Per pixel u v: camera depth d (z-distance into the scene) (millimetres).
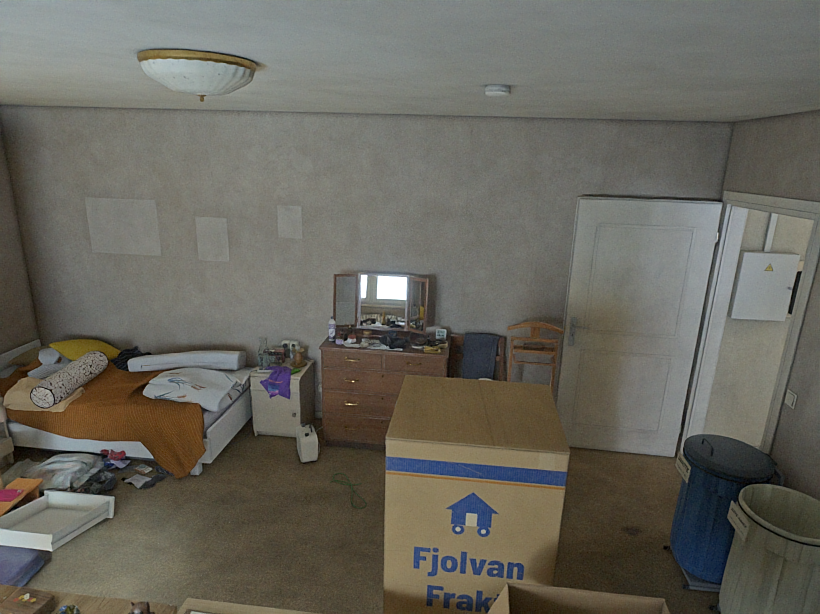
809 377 2661
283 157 3994
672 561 3047
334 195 4031
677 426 4051
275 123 3931
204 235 4234
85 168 4189
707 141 3645
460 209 3956
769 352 3998
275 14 1181
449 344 4005
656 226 3673
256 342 4446
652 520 3393
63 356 4298
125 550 3000
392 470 1739
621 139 3701
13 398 3606
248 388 4289
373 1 1059
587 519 3383
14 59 1915
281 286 4283
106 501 3238
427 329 4247
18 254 4403
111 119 4058
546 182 3835
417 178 3928
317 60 1742
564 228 3911
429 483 1737
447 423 1808
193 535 3134
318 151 3953
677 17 1105
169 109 3988
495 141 3796
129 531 3150
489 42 1395
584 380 4058
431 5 1074
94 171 4188
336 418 4034
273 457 3963
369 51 1565
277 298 4315
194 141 4034
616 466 3986
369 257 4135
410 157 3892
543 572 1784
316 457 3889
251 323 4403
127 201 4226
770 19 1098
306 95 2791
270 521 3273
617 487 3727
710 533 2730
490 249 4014
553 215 3894
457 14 1134
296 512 3363
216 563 2926
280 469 3815
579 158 3766
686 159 3691
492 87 2172
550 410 1926
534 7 1065
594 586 2849
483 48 1473
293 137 3945
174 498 3461
